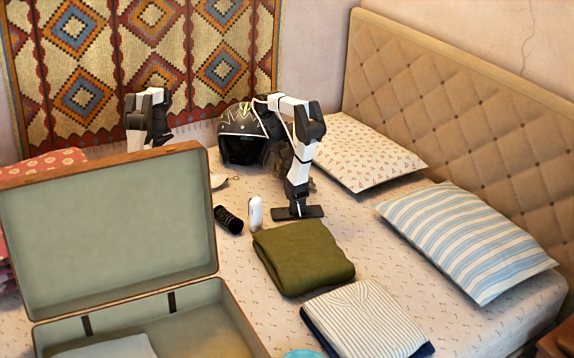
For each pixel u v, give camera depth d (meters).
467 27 2.094
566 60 1.732
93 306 1.442
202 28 2.246
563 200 1.785
